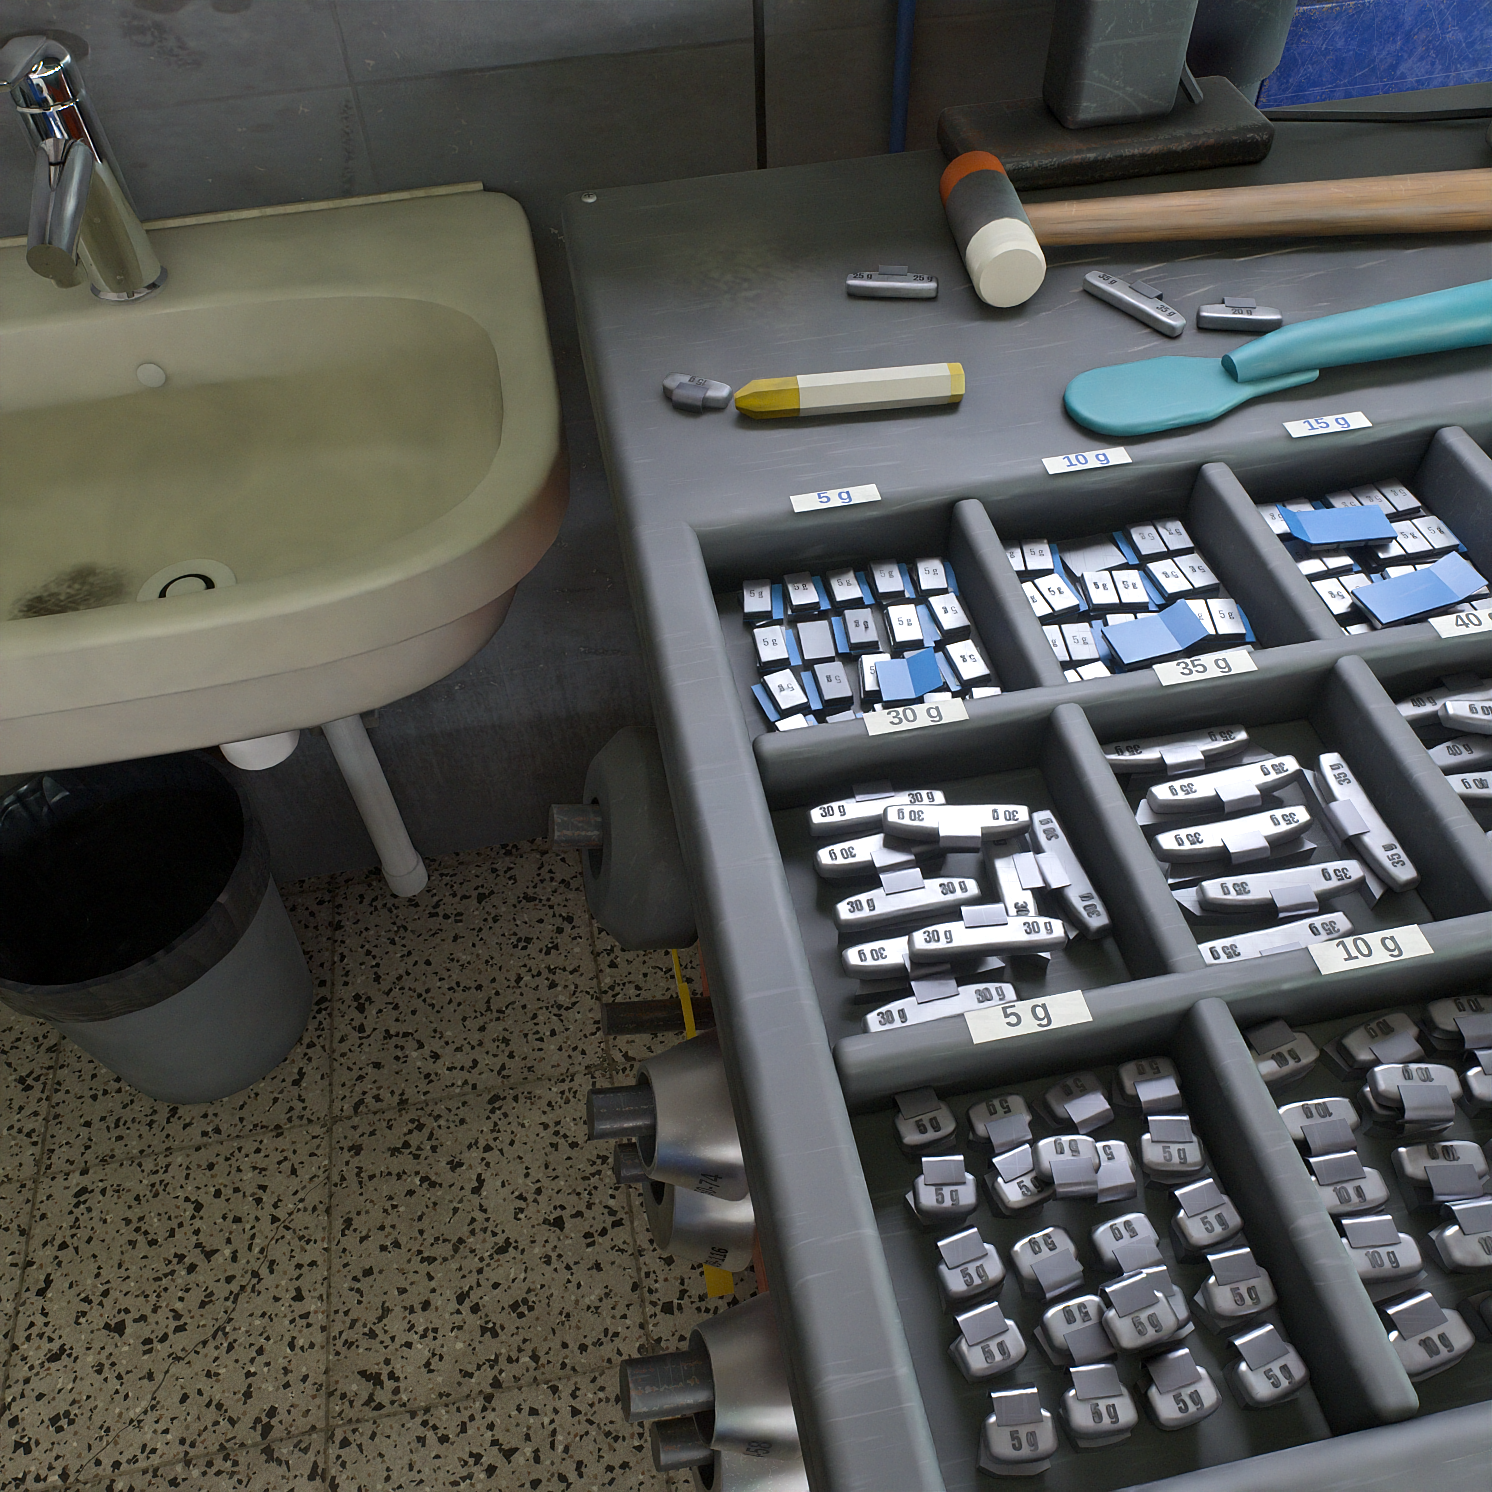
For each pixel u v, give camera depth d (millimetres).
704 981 1223
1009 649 451
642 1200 1277
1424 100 684
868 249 601
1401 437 513
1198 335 550
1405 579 480
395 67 864
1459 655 442
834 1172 321
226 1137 1329
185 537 903
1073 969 395
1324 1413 312
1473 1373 319
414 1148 1317
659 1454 593
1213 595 495
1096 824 396
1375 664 437
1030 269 549
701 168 960
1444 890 393
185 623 652
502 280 853
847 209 625
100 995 1104
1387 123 668
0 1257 1256
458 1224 1266
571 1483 1119
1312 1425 313
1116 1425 301
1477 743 429
